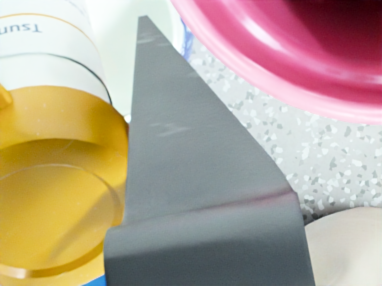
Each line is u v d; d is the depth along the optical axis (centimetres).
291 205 9.3
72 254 15.1
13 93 13.7
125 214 10.6
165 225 9.3
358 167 41.9
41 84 14.3
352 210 41.3
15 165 13.3
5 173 13.3
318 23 34.2
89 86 15.0
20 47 14.7
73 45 15.4
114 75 40.8
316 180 42.2
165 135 11.9
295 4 34.5
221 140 11.6
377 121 28.4
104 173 14.0
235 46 28.5
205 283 8.9
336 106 28.3
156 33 14.3
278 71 29.2
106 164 13.9
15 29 15.0
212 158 11.3
